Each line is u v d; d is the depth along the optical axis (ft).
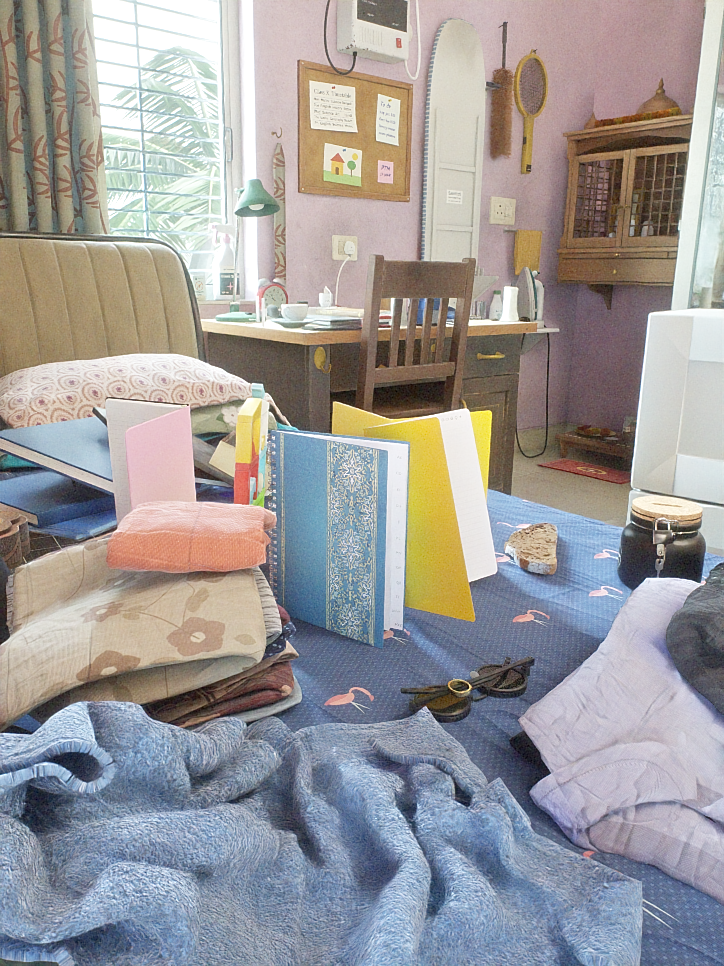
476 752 2.073
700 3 10.471
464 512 3.138
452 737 2.047
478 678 2.332
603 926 1.431
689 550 3.022
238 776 1.778
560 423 13.078
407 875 1.467
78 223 7.326
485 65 10.346
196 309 7.180
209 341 8.211
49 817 1.436
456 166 10.130
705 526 5.354
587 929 1.442
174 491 3.049
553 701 2.040
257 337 7.264
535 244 11.481
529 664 2.457
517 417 12.322
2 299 6.056
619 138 10.556
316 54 8.722
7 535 3.225
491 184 10.880
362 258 9.727
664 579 2.576
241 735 1.803
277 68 8.458
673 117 9.807
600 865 1.630
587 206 11.049
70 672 1.749
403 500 2.622
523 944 1.466
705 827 1.713
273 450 2.756
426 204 9.983
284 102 8.596
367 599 2.630
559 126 11.517
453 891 1.491
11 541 3.238
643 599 2.461
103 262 6.623
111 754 1.504
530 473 11.118
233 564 2.040
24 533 3.392
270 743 1.935
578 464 11.613
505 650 2.639
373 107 9.313
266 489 4.302
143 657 1.783
